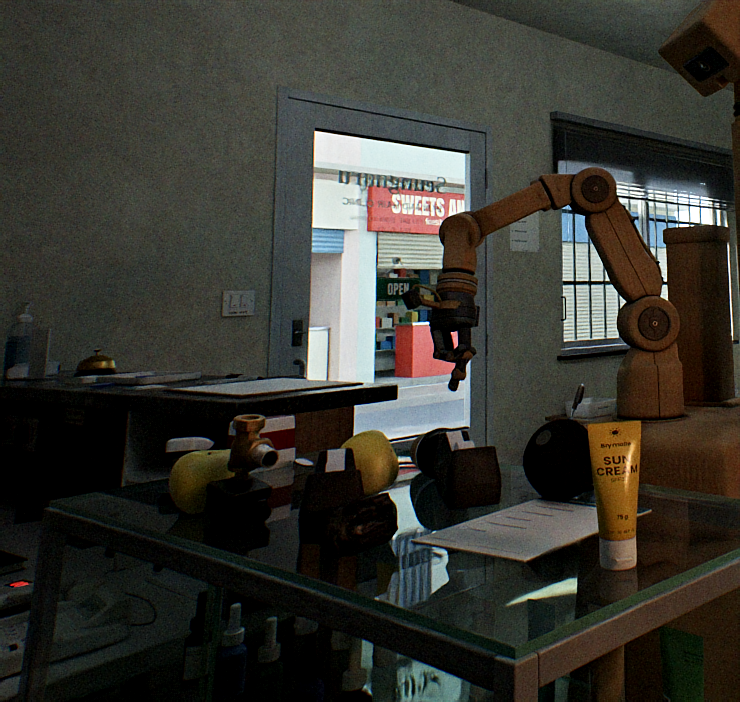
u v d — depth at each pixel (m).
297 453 1.419
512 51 4.275
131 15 2.938
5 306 2.593
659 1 4.078
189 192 3.006
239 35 3.207
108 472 2.088
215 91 3.115
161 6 3.013
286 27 3.353
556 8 4.133
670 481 1.154
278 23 3.330
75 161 2.763
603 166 4.657
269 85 3.271
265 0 3.302
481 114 4.068
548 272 4.291
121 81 2.888
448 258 1.250
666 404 1.270
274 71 3.293
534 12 4.181
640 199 4.865
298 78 3.365
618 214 1.322
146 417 1.670
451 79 3.952
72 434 2.259
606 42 4.683
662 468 1.161
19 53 2.692
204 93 3.085
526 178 4.248
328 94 3.456
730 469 1.122
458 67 3.993
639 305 1.292
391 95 3.687
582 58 4.680
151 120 2.942
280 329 3.187
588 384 4.423
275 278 3.194
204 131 3.068
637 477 0.748
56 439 2.325
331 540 0.793
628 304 1.331
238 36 3.204
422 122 3.813
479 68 4.092
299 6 3.407
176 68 3.024
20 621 1.282
